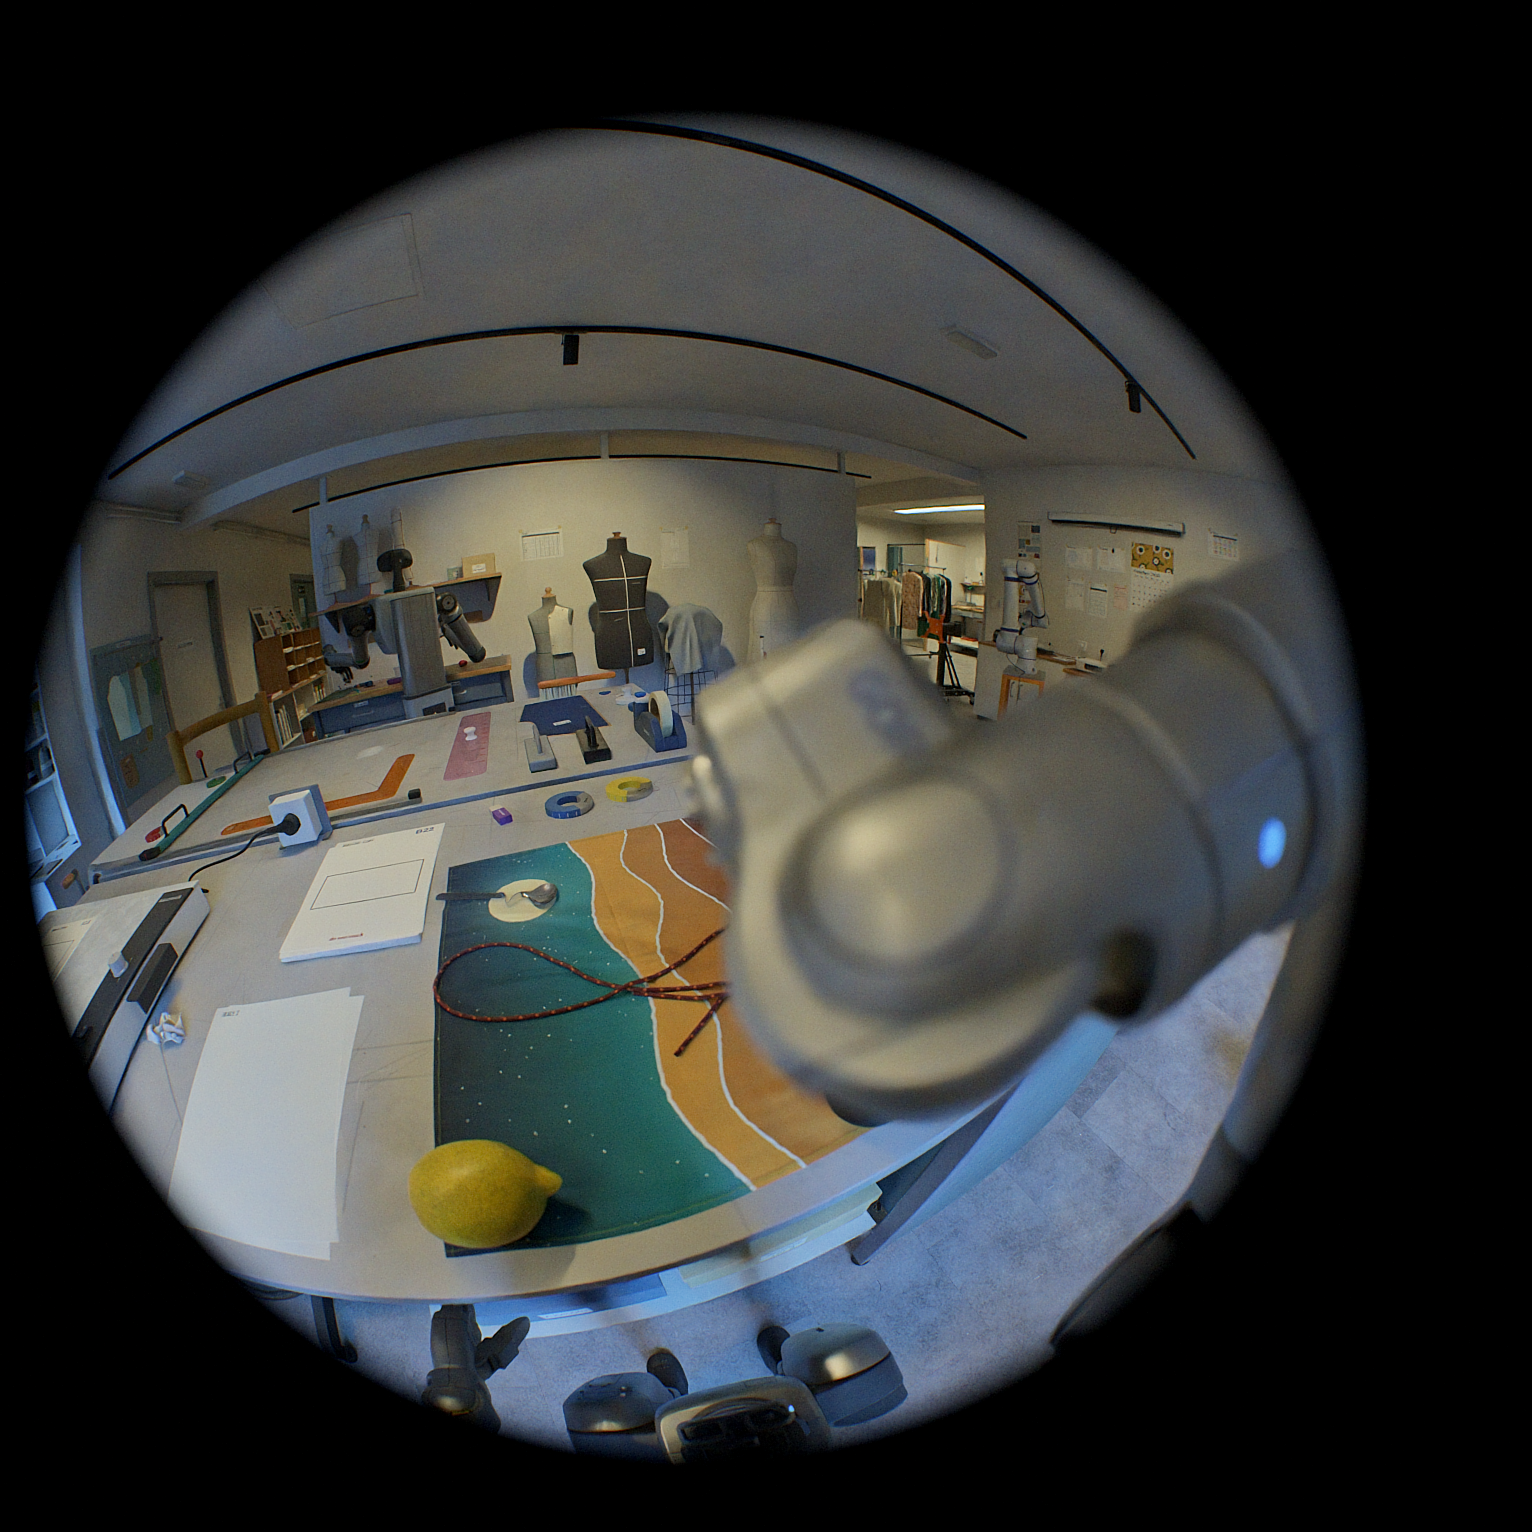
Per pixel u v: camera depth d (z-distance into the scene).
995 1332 0.421
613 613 2.873
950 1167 0.445
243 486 1.853
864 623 0.087
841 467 3.457
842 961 0.052
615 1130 0.304
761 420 3.022
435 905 0.569
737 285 1.242
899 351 1.699
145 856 0.607
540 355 1.731
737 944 0.067
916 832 0.054
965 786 0.055
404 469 3.031
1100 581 3.015
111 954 0.290
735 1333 0.572
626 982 0.452
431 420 2.223
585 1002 0.422
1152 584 2.532
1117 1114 0.838
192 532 1.872
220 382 0.783
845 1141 0.283
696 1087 0.340
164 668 1.856
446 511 2.611
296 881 0.608
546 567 3.007
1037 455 2.873
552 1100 0.327
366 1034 0.367
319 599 2.468
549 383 2.105
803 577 3.693
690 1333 0.576
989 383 1.821
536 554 2.947
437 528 2.632
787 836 0.075
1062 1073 0.552
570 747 1.118
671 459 2.995
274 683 3.309
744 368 2.120
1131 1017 0.053
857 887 0.054
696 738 0.094
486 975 0.457
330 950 0.459
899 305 1.249
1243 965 1.081
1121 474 2.408
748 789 0.082
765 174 0.558
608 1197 0.251
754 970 0.063
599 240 0.881
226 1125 0.219
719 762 0.086
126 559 1.209
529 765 0.972
